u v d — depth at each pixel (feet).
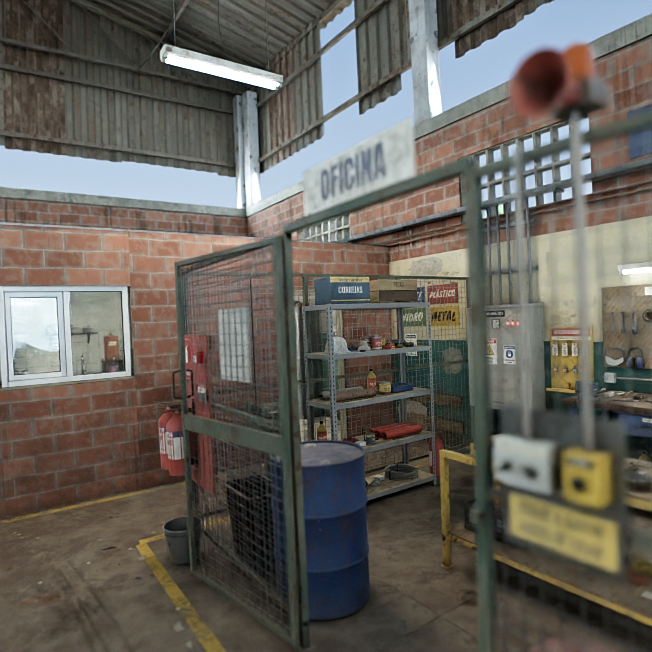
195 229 33.127
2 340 14.277
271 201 31.870
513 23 18.048
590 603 8.828
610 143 14.450
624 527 3.691
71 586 10.215
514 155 4.216
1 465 14.159
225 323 9.047
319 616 8.718
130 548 11.945
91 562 11.285
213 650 8.037
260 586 8.604
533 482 4.096
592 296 15.104
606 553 3.810
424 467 17.583
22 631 8.647
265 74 16.383
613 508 3.757
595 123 14.781
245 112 34.597
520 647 7.759
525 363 4.233
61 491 15.056
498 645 7.843
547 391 16.510
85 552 11.811
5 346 14.319
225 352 9.110
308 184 7.155
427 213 20.761
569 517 4.062
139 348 16.461
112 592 9.947
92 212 29.466
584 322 3.783
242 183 35.076
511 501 4.532
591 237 15.038
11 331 14.518
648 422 11.938
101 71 30.620
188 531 10.402
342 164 6.454
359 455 9.367
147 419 16.582
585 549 3.953
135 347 16.387
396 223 22.368
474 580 9.877
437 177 5.135
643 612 7.196
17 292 14.563
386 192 5.803
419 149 20.958
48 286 14.985
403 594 9.504
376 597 9.444
